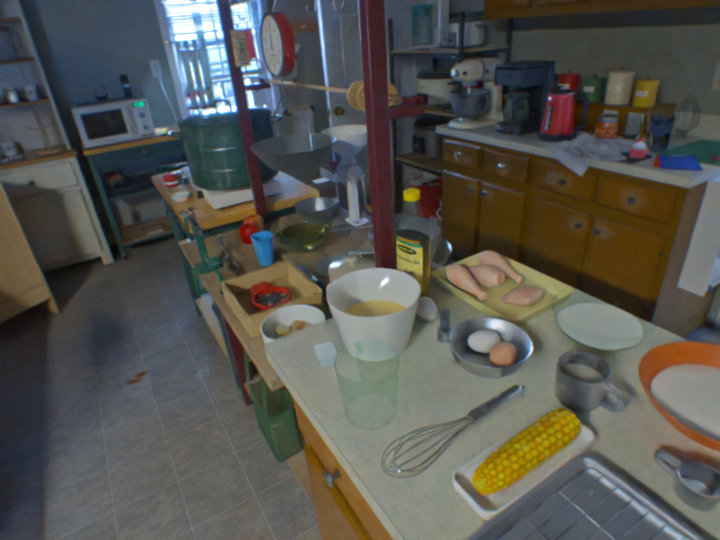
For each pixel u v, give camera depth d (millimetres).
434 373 801
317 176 4611
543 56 2637
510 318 924
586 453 633
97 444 1895
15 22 2944
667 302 1930
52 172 3050
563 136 2132
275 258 1517
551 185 2118
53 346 2553
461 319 939
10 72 3056
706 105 2018
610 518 525
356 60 3177
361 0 791
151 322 2701
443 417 711
